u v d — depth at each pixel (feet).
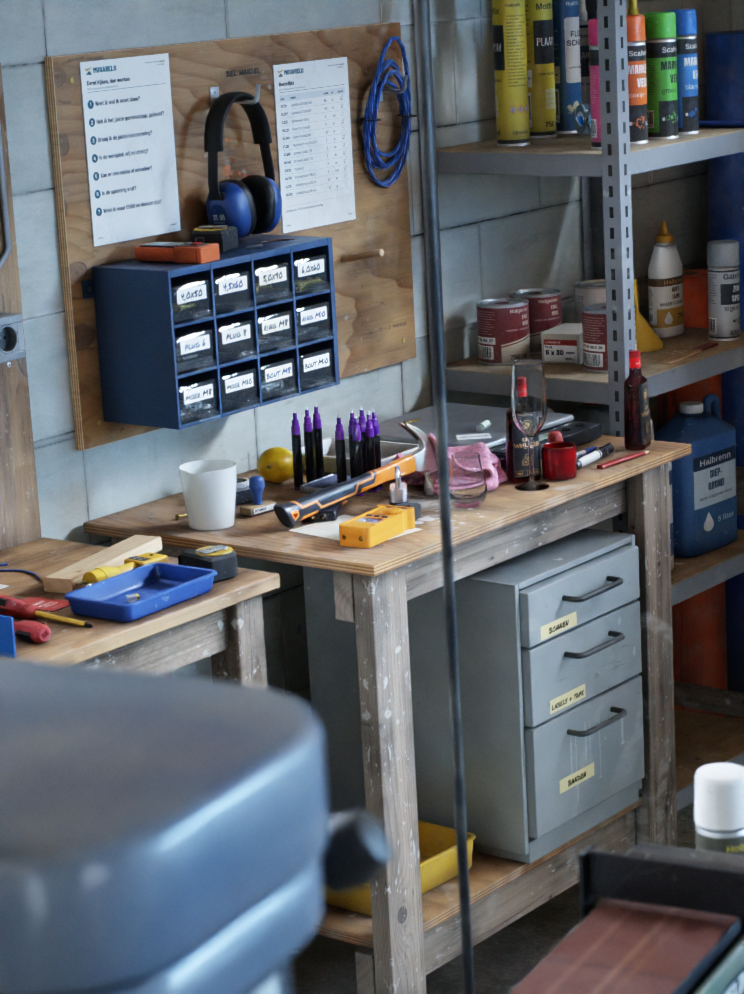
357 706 14.044
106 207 12.967
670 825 14.712
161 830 2.367
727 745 16.487
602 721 13.919
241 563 14.261
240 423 14.126
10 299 12.486
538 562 13.592
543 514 13.474
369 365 14.952
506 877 13.436
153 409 12.868
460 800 6.548
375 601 12.103
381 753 12.275
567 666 13.559
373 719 12.247
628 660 14.082
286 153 14.107
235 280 13.031
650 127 15.138
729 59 17.089
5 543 12.633
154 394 12.840
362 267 14.797
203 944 2.439
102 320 12.959
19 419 12.623
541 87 15.601
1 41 12.336
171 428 12.817
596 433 14.422
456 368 15.470
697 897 5.598
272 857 2.549
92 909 2.326
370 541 12.227
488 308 15.431
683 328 16.291
